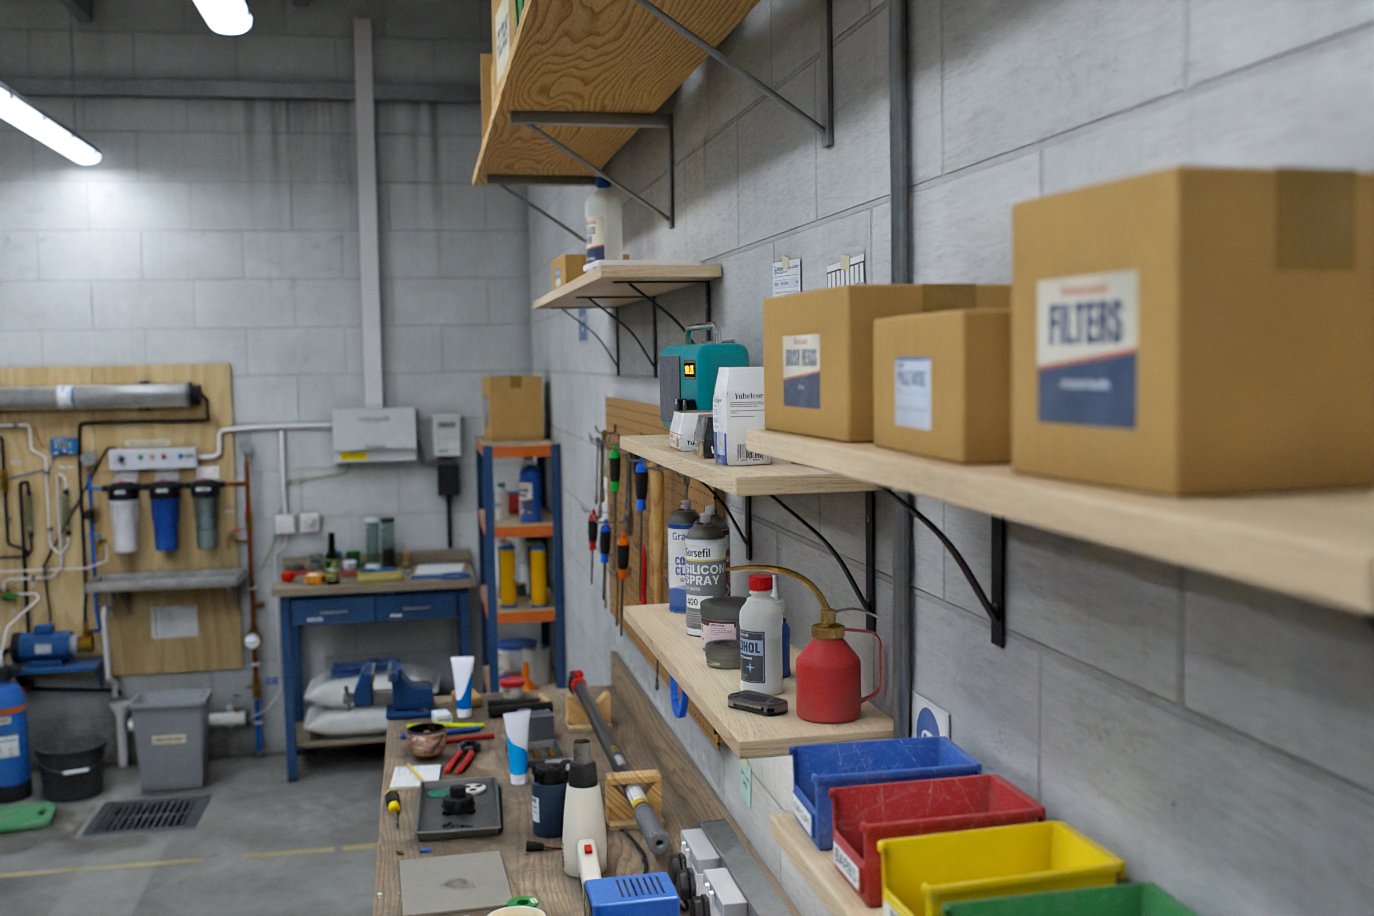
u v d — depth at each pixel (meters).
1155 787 1.012
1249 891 0.896
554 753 3.134
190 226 6.062
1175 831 0.986
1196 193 0.627
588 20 2.012
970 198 1.316
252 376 6.164
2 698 5.570
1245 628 0.894
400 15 6.187
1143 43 0.995
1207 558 0.554
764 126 2.073
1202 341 0.633
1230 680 0.913
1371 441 0.665
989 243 1.276
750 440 1.318
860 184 1.639
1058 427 0.735
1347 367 0.658
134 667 6.127
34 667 5.859
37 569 5.955
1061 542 1.151
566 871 2.422
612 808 2.675
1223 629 0.919
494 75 2.924
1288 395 0.649
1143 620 1.023
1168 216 0.632
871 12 1.579
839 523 1.765
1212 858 0.939
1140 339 0.658
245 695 6.256
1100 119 1.062
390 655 6.383
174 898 4.568
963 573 1.364
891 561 1.573
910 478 0.891
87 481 6.029
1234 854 0.913
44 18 5.872
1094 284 0.695
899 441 0.976
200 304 6.094
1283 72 0.835
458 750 3.161
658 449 1.947
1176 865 0.985
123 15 5.939
